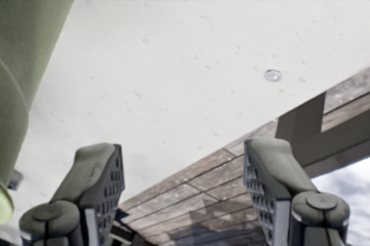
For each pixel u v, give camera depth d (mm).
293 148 387
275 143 111
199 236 3309
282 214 86
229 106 224
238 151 1969
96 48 217
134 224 3596
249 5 163
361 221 370
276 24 166
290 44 173
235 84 207
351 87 1377
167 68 213
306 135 405
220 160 2102
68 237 77
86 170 98
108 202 96
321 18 157
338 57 171
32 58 111
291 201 85
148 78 225
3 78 95
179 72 212
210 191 2476
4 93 96
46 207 80
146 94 239
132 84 235
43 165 401
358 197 335
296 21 162
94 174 96
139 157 316
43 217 77
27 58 108
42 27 115
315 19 159
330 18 156
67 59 234
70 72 244
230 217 2739
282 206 85
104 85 245
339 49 167
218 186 2385
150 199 2933
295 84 193
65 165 382
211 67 201
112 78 236
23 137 114
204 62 200
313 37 166
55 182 436
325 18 157
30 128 334
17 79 104
